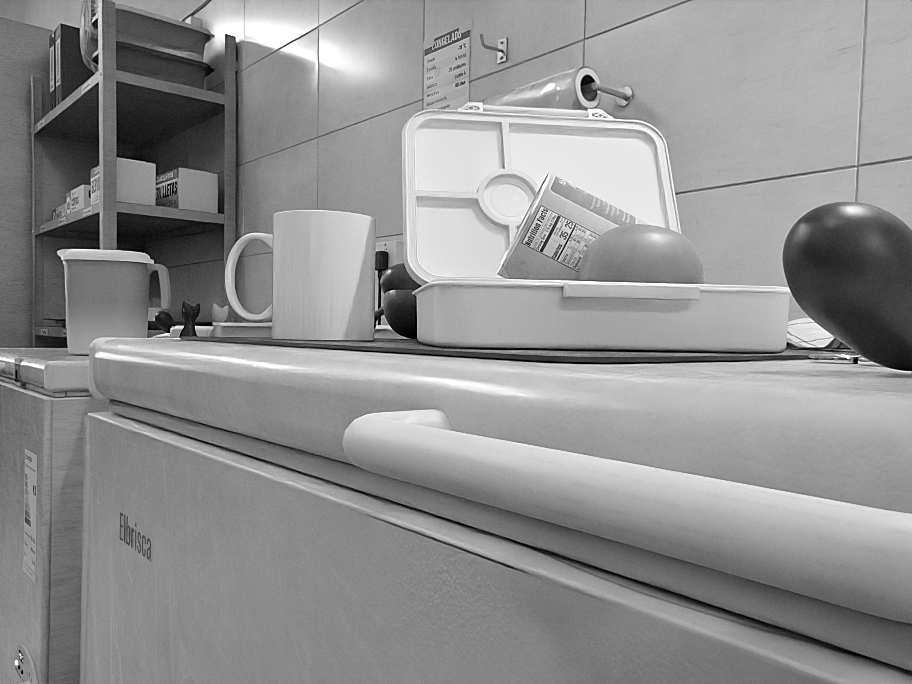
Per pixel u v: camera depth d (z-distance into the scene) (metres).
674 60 1.168
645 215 0.598
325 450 0.359
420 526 0.297
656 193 0.607
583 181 0.602
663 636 0.210
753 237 1.070
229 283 0.608
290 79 2.113
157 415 0.560
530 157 0.604
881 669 0.180
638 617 0.216
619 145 0.620
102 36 2.114
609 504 0.168
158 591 0.521
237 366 0.428
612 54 1.258
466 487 0.206
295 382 0.374
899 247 0.251
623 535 0.167
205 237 2.584
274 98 2.187
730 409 0.199
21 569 1.473
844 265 0.253
